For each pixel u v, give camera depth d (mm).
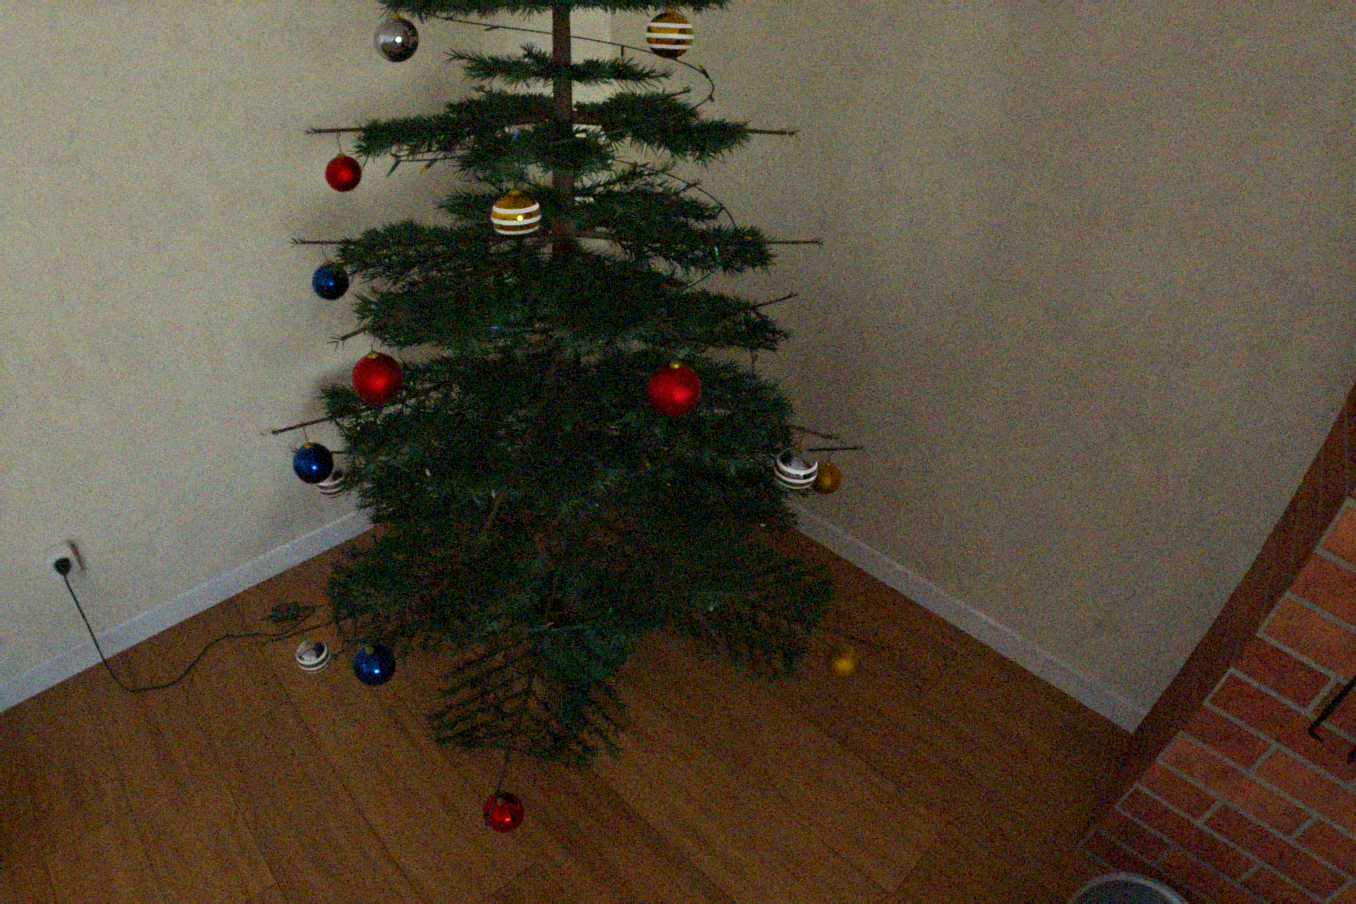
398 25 662
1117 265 1050
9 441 1083
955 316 1317
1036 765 1272
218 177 1185
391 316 783
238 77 1124
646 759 1302
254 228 1281
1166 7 827
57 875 970
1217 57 807
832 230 1444
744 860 1134
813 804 1224
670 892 1085
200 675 1382
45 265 1021
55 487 1182
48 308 1053
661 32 663
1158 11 838
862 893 1079
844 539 1753
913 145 1235
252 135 1195
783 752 1318
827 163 1385
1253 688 794
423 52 1355
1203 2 787
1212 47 806
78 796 1104
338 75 1257
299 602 1583
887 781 1260
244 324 1353
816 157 1398
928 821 1187
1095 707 1369
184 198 1156
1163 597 1186
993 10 1018
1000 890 1066
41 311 1046
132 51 973
